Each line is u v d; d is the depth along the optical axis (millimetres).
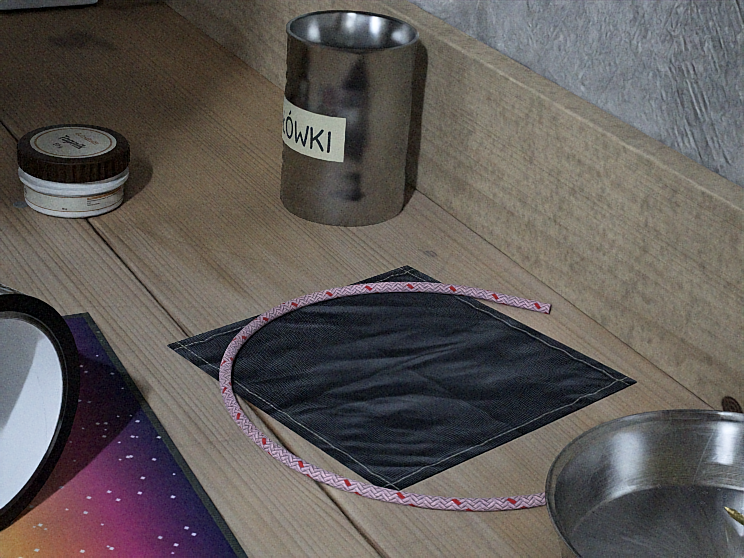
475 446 690
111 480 645
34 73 1092
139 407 698
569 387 743
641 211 758
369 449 682
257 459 670
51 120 1013
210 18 1183
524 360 763
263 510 637
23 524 614
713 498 645
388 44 910
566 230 816
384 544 621
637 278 769
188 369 736
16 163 945
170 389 718
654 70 770
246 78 1112
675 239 738
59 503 628
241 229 881
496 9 884
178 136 1003
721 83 729
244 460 669
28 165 868
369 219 895
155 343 756
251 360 745
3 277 808
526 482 668
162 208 900
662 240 747
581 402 731
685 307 740
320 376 736
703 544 615
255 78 1114
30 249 840
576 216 806
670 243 742
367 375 740
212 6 1176
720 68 728
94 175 867
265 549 613
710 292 722
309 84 865
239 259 846
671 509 636
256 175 953
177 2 1236
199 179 942
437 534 630
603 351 779
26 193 884
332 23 911
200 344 756
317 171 883
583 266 808
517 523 641
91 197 874
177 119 1030
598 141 779
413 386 733
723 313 716
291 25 885
